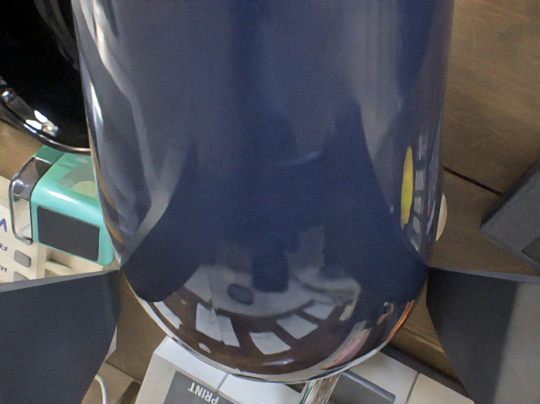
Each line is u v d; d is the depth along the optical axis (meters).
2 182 0.583
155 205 0.113
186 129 0.104
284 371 0.137
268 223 0.108
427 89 0.113
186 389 0.435
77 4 0.111
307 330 0.123
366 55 0.101
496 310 0.116
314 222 0.109
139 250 0.121
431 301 0.149
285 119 0.101
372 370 0.460
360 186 0.110
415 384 0.460
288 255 0.111
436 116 0.120
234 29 0.096
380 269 0.121
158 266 0.120
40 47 0.430
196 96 0.101
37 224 0.436
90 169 0.447
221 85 0.099
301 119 0.102
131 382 0.708
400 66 0.105
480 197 0.376
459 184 0.377
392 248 0.120
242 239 0.110
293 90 0.099
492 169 0.362
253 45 0.096
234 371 0.142
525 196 0.345
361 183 0.110
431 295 0.149
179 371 0.433
